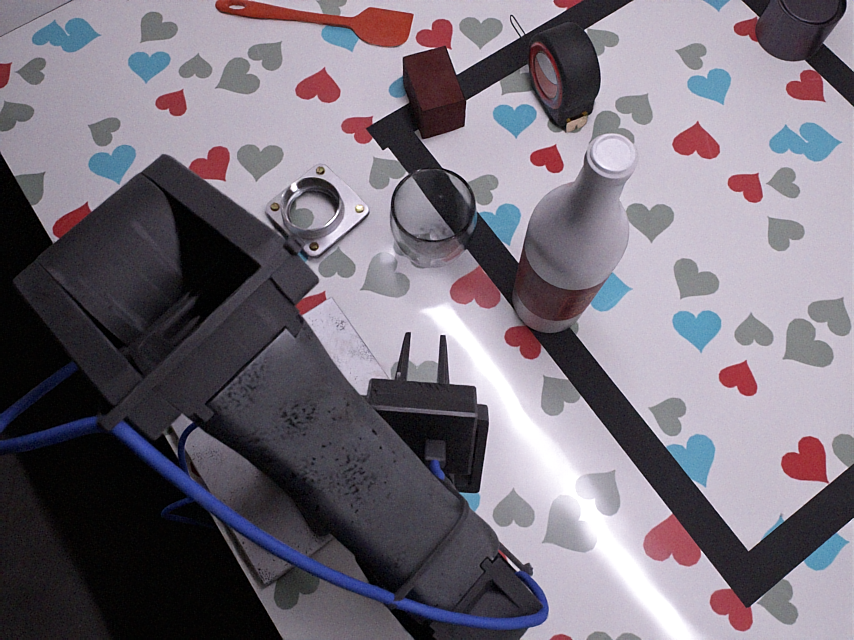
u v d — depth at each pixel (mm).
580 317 739
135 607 1451
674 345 729
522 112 821
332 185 756
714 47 850
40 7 861
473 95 829
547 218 562
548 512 675
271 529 655
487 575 364
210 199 296
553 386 715
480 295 748
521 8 870
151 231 306
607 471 688
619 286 750
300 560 300
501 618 363
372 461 320
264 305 276
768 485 683
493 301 746
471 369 722
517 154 803
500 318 739
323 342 713
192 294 313
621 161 478
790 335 732
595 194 503
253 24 864
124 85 836
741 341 730
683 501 678
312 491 308
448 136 811
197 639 1431
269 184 792
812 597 650
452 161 801
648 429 701
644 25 861
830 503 677
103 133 815
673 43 852
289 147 808
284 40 856
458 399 430
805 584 653
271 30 861
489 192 788
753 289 748
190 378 268
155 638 1432
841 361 722
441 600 352
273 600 651
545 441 697
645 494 680
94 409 1586
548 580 656
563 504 678
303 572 659
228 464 674
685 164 798
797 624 642
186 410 269
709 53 847
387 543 333
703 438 698
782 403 709
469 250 765
